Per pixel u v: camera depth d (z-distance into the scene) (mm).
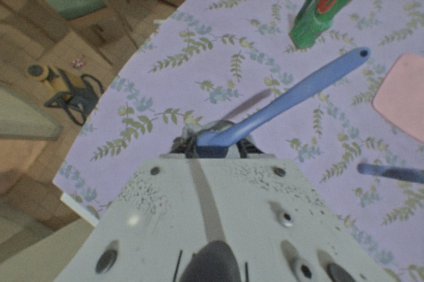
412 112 294
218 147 116
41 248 559
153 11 1098
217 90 273
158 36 275
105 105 260
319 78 98
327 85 100
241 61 280
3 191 928
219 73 276
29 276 492
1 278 473
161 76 269
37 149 961
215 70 276
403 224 277
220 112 270
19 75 995
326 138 279
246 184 51
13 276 482
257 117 104
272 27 292
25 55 1010
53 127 906
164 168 63
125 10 1086
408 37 313
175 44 276
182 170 61
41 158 959
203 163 65
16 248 781
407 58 304
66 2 602
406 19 316
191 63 274
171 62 272
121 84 264
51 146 970
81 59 1033
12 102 848
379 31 311
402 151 290
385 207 277
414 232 277
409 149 291
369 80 299
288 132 275
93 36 1053
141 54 271
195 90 271
